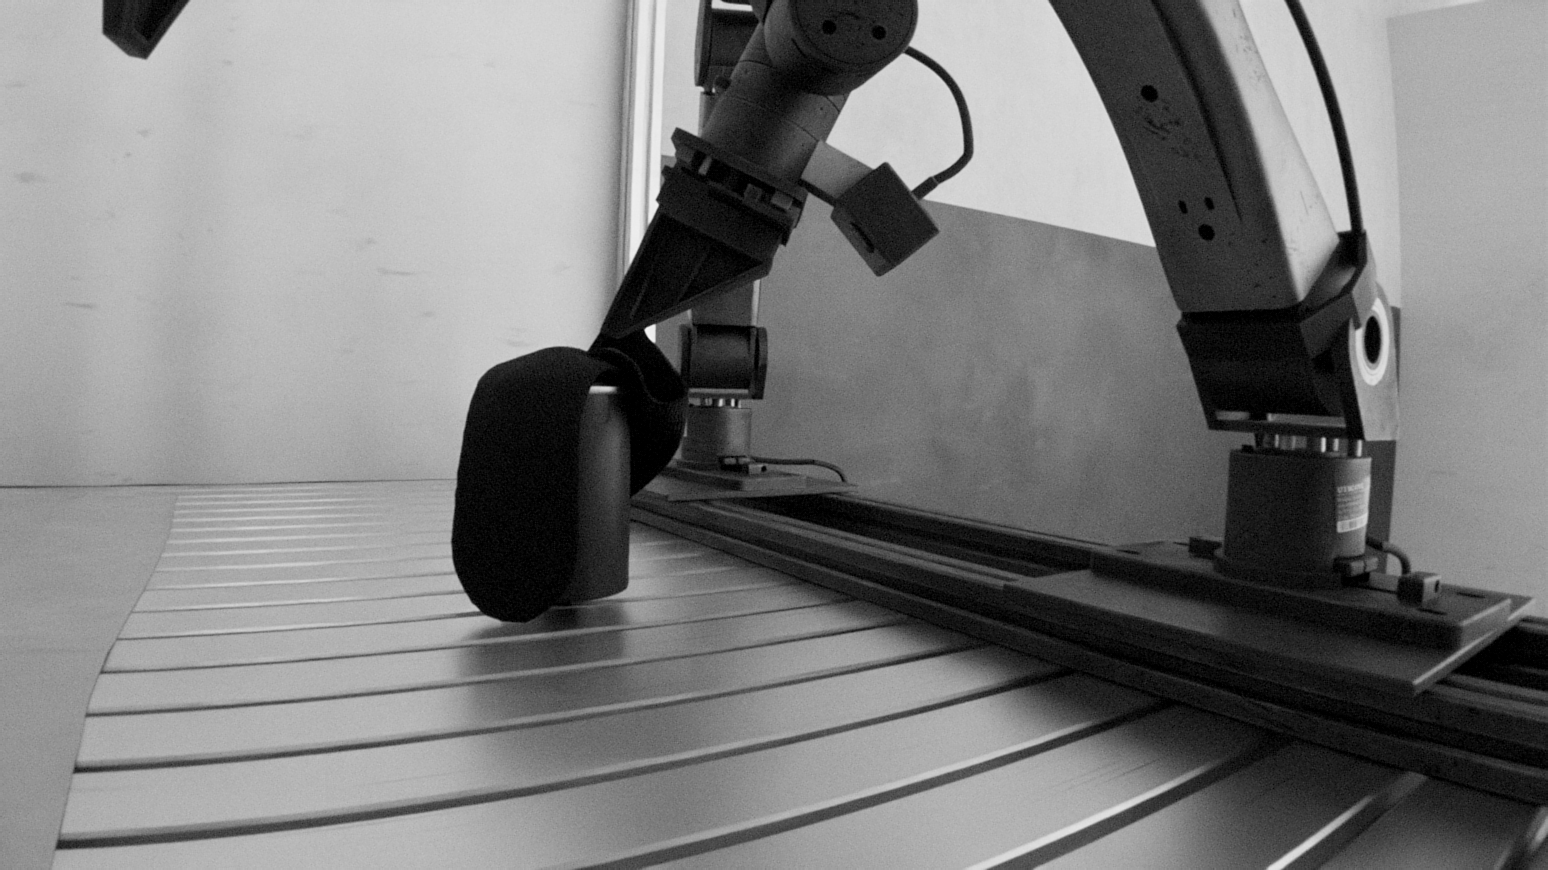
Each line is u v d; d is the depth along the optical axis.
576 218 1.155
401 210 1.032
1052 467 2.218
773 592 0.542
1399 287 3.398
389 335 1.034
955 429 2.036
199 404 0.927
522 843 0.230
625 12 1.166
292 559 0.575
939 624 0.468
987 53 2.038
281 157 0.959
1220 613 0.348
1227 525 0.384
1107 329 2.306
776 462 0.901
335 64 0.984
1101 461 2.320
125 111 0.864
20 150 0.807
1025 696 0.359
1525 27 2.778
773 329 1.771
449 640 0.416
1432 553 3.283
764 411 1.770
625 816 0.250
